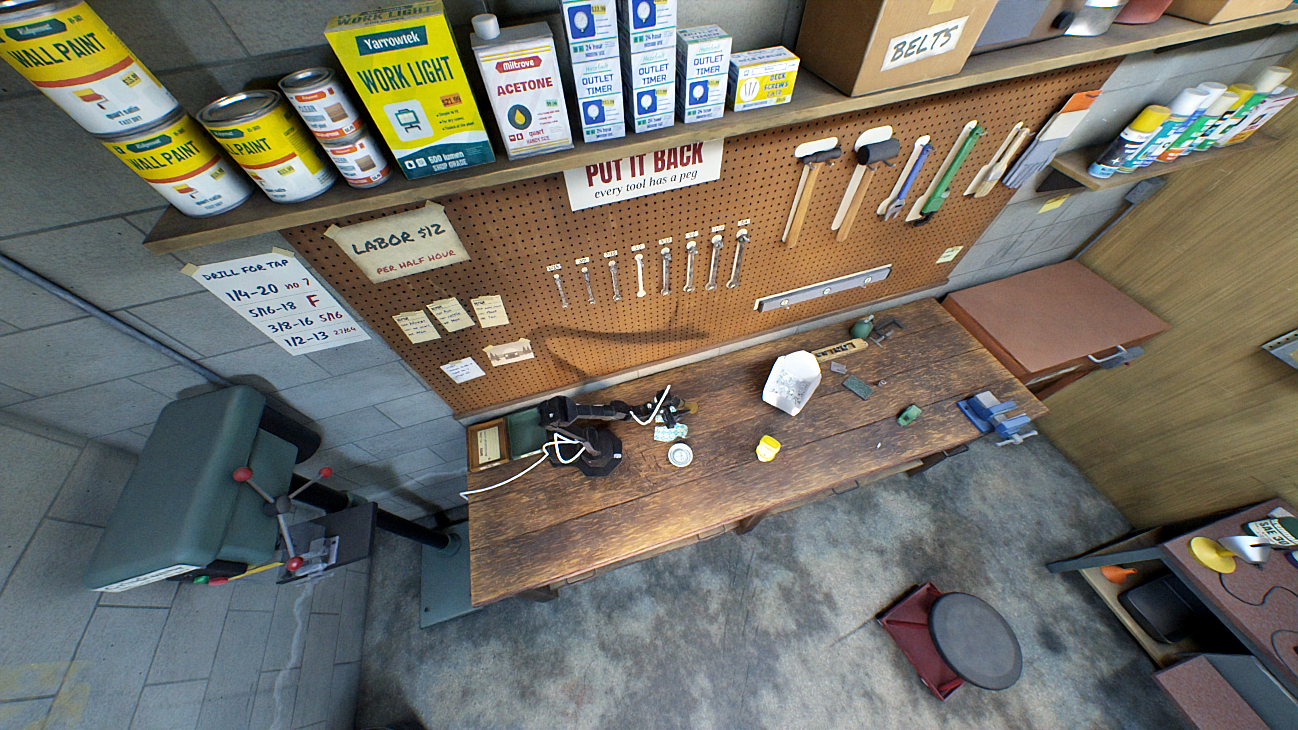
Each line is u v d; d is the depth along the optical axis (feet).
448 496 7.400
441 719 6.033
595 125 2.229
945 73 2.511
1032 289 6.408
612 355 5.234
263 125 1.827
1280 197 4.772
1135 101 4.370
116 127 1.695
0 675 3.000
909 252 5.333
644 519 4.779
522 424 5.591
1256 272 5.081
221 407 3.431
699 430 5.414
